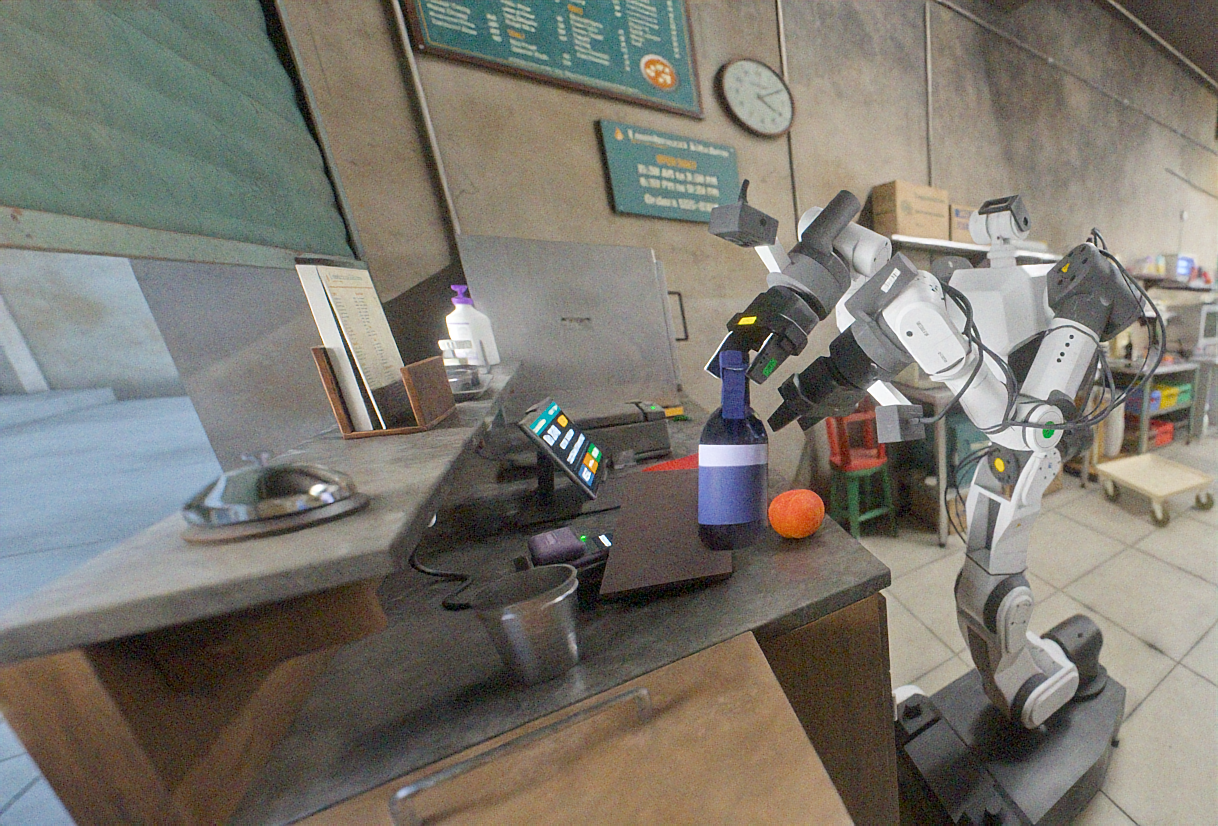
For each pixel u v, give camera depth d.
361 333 0.610
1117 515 2.901
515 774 0.378
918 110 2.505
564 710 0.437
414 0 1.354
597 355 1.445
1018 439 0.706
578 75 1.607
